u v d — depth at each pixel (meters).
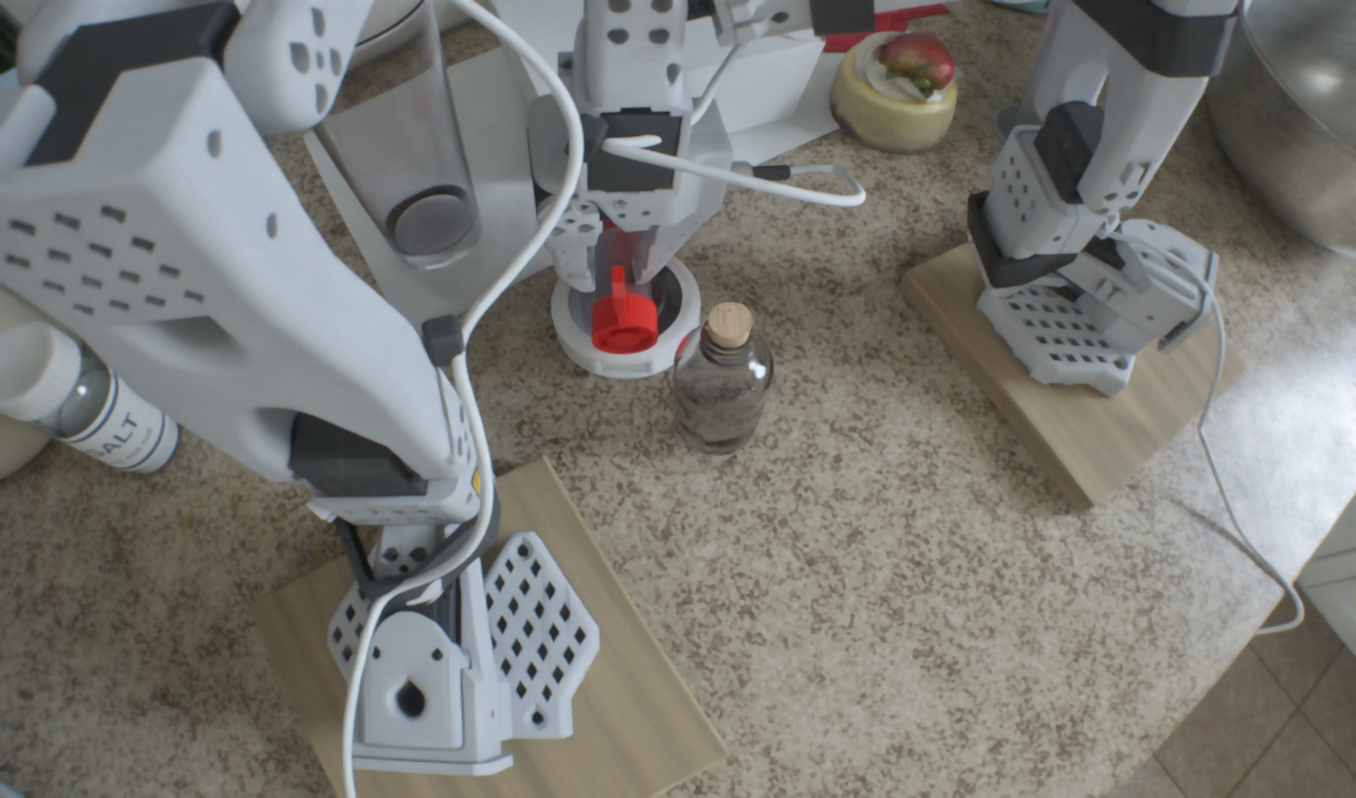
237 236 0.090
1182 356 0.355
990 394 0.353
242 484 0.320
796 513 0.329
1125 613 0.311
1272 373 0.375
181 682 0.275
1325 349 0.386
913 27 0.488
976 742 0.285
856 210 0.405
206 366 0.120
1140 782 1.052
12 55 0.287
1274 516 0.334
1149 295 0.297
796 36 0.369
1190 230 0.419
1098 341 0.338
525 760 0.261
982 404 0.356
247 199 0.092
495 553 0.297
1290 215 0.387
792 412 0.350
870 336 0.370
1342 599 1.028
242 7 0.349
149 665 0.276
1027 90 0.412
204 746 0.263
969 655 0.302
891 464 0.341
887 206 0.408
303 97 0.100
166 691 0.272
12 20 0.276
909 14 0.489
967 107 0.451
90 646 0.277
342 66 0.113
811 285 0.382
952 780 0.277
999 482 0.339
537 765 0.260
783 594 0.312
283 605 0.280
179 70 0.079
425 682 0.207
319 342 0.117
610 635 0.285
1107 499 0.336
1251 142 0.382
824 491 0.334
